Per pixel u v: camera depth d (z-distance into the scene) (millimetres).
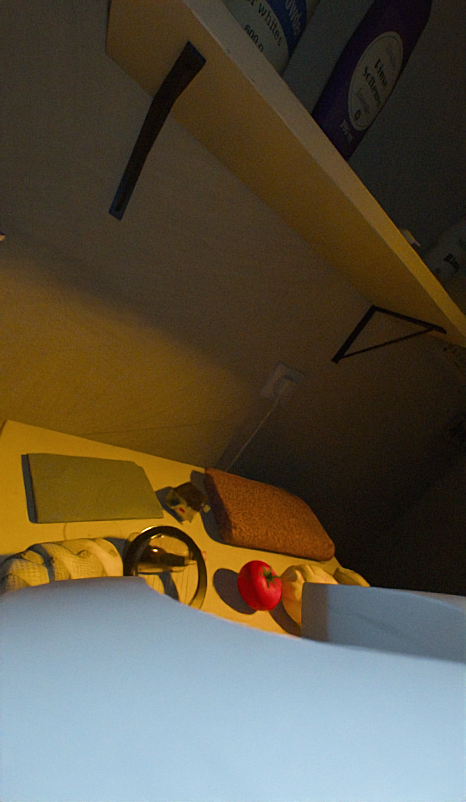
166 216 451
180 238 473
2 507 325
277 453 816
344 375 747
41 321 469
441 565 1149
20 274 430
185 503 451
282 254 539
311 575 415
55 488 368
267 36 275
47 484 368
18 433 429
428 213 592
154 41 277
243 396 676
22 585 226
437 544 1177
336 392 769
